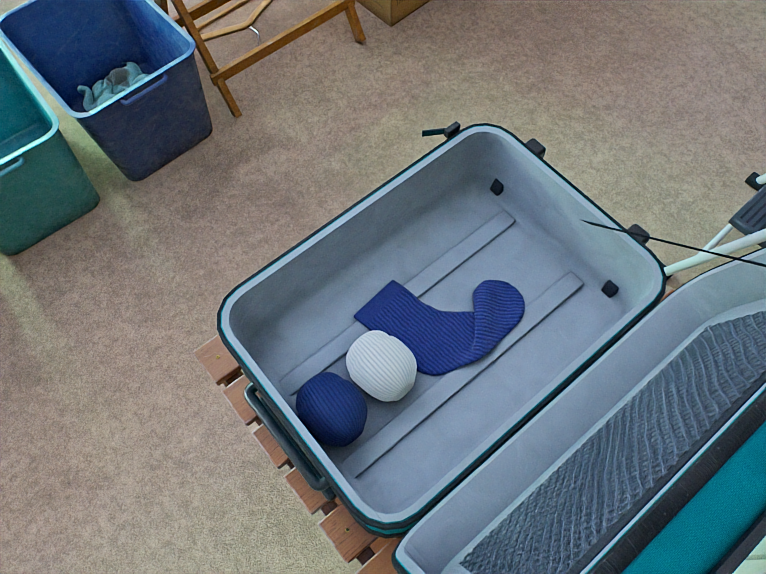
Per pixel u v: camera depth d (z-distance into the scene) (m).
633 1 1.892
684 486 0.332
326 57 1.816
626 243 0.792
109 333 1.445
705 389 0.531
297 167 1.644
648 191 1.587
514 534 0.554
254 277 0.779
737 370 0.519
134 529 1.255
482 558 0.570
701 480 0.334
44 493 1.290
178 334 1.440
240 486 1.287
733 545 0.335
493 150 0.904
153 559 1.229
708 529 0.330
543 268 0.912
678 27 1.840
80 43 1.655
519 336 0.860
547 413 0.682
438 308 0.887
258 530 1.249
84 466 1.312
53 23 1.574
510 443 0.668
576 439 0.676
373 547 1.070
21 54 1.433
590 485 0.544
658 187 1.592
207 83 1.781
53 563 1.230
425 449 0.800
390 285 0.897
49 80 1.654
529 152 0.855
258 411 0.753
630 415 0.611
